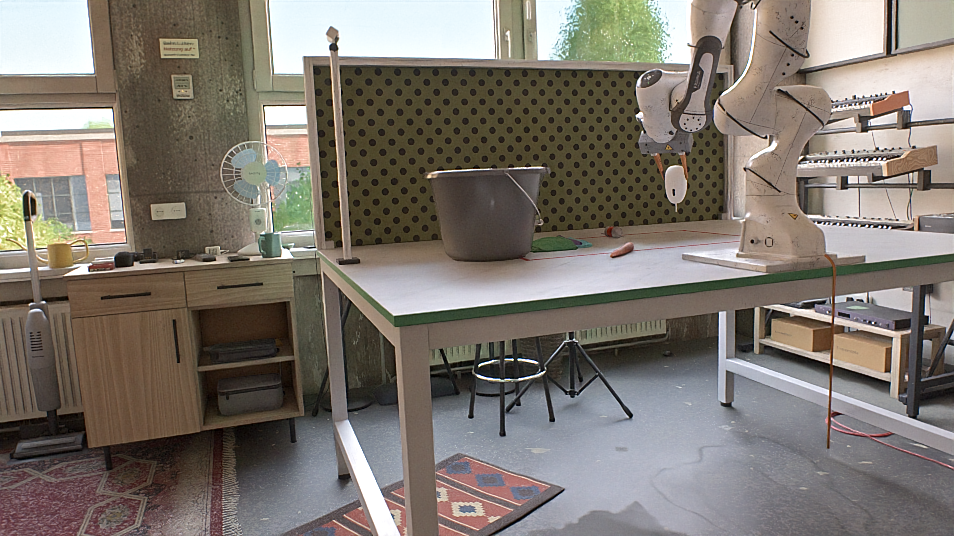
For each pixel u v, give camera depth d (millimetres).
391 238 2414
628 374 3504
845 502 2064
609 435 2699
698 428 2727
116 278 2424
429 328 1148
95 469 2542
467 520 2063
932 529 1880
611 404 3061
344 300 3402
